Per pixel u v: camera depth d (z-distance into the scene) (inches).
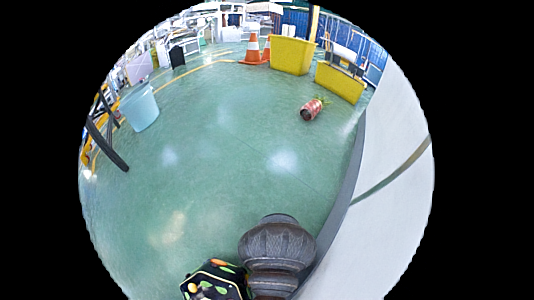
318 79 37.99
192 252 14.80
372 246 5.49
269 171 21.02
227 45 95.67
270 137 24.39
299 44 28.47
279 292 7.35
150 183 19.24
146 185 19.00
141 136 25.08
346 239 9.60
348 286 4.61
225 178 20.25
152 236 14.97
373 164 12.19
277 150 23.00
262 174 20.74
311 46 29.97
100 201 15.35
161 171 20.46
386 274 2.38
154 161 21.45
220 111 28.06
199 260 14.35
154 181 19.47
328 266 8.94
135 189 18.41
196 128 25.41
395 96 8.05
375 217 7.22
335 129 26.85
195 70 46.56
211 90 33.57
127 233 14.07
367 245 6.12
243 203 18.53
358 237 7.97
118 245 12.10
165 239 15.14
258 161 21.82
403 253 2.12
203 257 14.63
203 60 57.63
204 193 18.99
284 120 26.95
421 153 3.06
